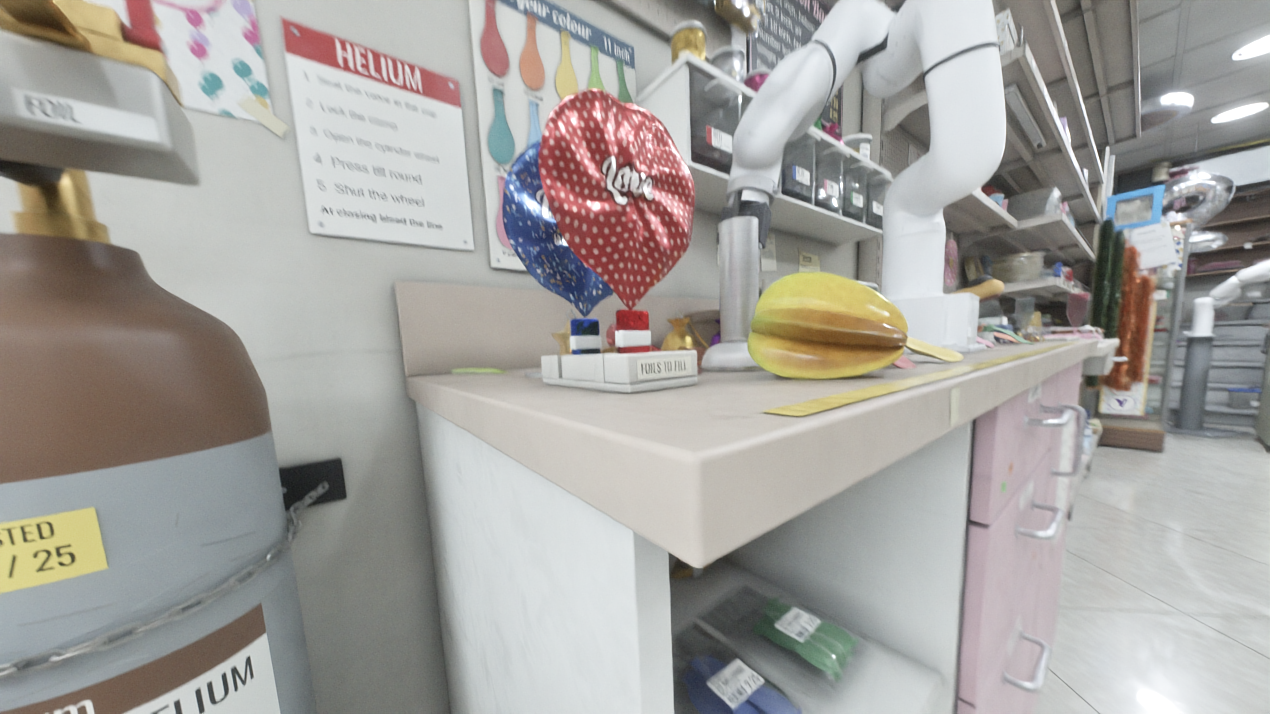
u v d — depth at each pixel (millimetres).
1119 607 1249
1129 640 1116
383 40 537
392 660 598
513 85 639
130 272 313
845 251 1384
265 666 348
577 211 228
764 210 586
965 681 448
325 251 515
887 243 609
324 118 502
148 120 231
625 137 243
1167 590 1319
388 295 562
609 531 151
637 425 134
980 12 448
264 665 347
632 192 249
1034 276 1807
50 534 249
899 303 579
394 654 599
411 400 589
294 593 397
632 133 246
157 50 245
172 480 290
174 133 244
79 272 285
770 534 632
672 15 816
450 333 595
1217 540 1607
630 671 150
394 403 576
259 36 464
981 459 416
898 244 591
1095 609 1245
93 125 219
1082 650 1089
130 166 251
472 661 428
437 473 487
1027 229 1832
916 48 502
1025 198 1806
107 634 263
